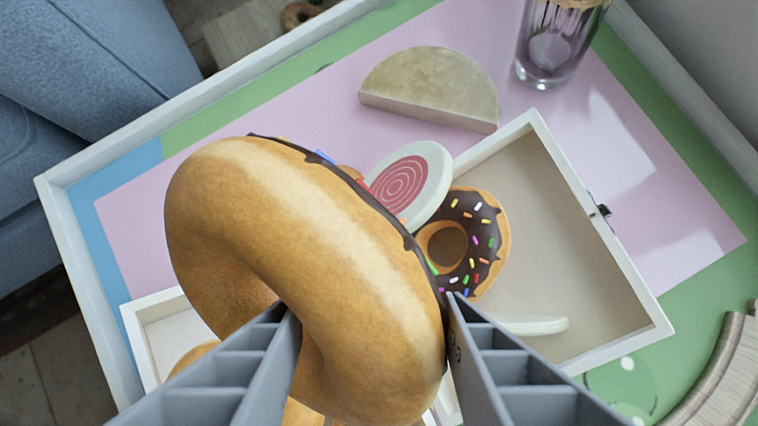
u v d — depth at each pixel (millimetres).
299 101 514
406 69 477
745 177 442
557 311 370
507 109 487
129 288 482
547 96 486
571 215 370
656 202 449
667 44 505
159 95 615
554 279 373
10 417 1052
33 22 440
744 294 422
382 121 498
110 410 1033
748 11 401
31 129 585
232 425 79
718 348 408
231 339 111
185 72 724
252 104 520
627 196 453
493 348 122
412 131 492
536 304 377
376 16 531
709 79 479
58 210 491
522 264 384
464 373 114
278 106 515
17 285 816
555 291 372
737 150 434
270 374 101
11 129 580
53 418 1043
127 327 345
